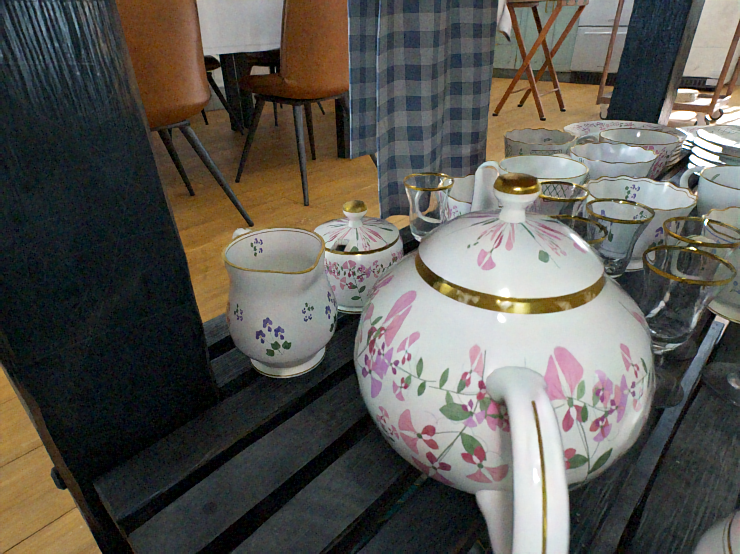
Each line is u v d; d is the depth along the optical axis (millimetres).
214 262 1464
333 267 349
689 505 226
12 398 960
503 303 181
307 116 2242
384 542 212
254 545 213
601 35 4293
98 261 215
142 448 266
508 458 179
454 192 455
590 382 175
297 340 283
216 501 232
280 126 3212
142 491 238
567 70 4617
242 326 283
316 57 1708
